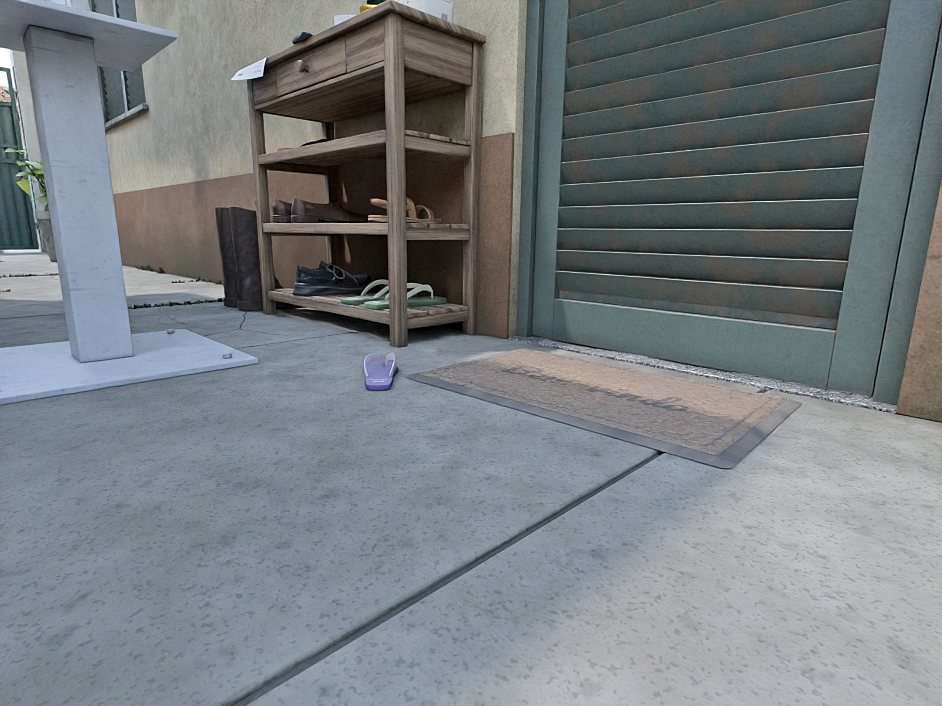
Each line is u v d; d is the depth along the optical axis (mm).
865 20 927
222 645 392
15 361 1156
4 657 378
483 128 1488
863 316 982
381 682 361
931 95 862
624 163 1267
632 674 370
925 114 870
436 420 863
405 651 388
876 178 940
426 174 1659
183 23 2817
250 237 1940
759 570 487
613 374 1116
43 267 4003
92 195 1113
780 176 1043
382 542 523
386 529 546
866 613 433
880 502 614
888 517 582
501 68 1414
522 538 543
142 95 3614
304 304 1717
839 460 728
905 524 568
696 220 1178
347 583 462
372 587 457
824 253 1022
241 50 2411
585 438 795
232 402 940
